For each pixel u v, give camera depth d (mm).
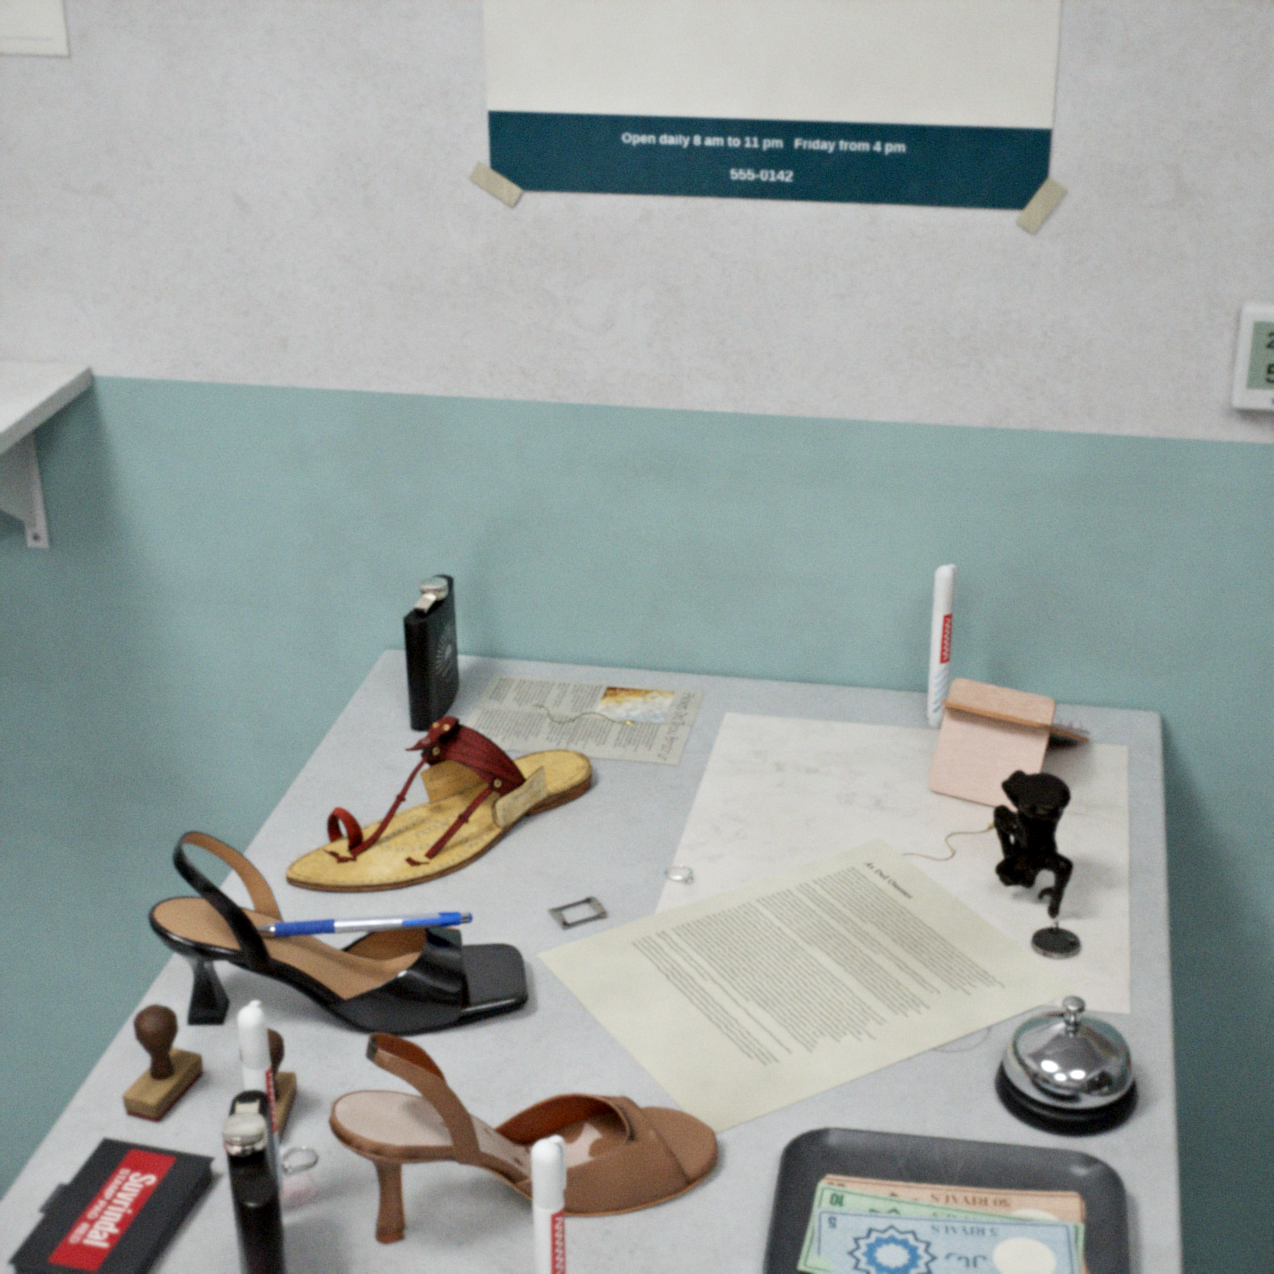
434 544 1784
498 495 1753
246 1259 1070
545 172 1626
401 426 1743
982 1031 1332
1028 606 1702
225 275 1717
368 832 1542
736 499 1712
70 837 1993
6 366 1771
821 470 1687
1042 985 1373
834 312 1630
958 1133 1244
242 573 1833
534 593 1785
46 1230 1157
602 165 1615
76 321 1761
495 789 1529
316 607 1833
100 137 1687
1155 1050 1313
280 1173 1175
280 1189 1178
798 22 1541
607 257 1647
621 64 1580
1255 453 1612
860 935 1426
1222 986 1817
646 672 1784
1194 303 1573
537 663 1802
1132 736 1675
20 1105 2153
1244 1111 1867
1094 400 1619
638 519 1737
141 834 1975
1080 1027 1249
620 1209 1182
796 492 1700
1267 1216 1910
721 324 1652
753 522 1718
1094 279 1580
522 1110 1208
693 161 1600
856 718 1707
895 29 1530
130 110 1672
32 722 1945
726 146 1590
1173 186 1540
